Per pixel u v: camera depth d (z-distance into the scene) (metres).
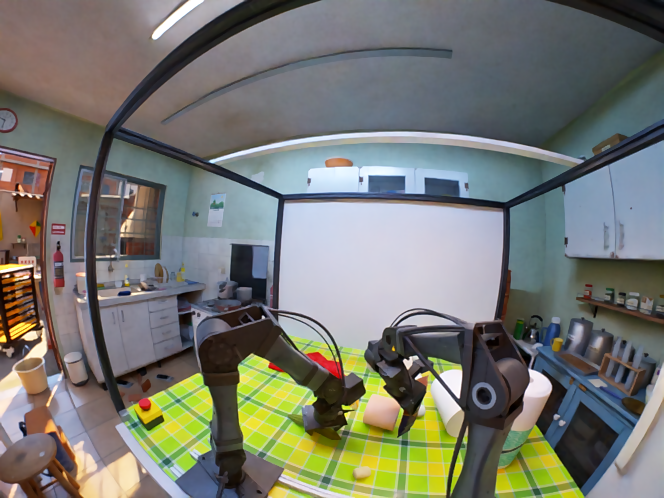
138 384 1.205
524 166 1.300
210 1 0.406
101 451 0.450
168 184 2.051
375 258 1.087
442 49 0.674
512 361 0.190
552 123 0.851
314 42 0.759
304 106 1.397
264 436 0.444
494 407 0.155
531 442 0.295
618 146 0.160
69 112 0.665
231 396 0.259
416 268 1.021
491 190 1.420
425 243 1.006
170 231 2.185
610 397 0.259
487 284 0.899
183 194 2.313
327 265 1.168
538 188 0.539
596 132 0.534
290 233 1.239
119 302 1.183
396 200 1.049
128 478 0.406
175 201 2.203
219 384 0.246
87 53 0.350
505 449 0.260
